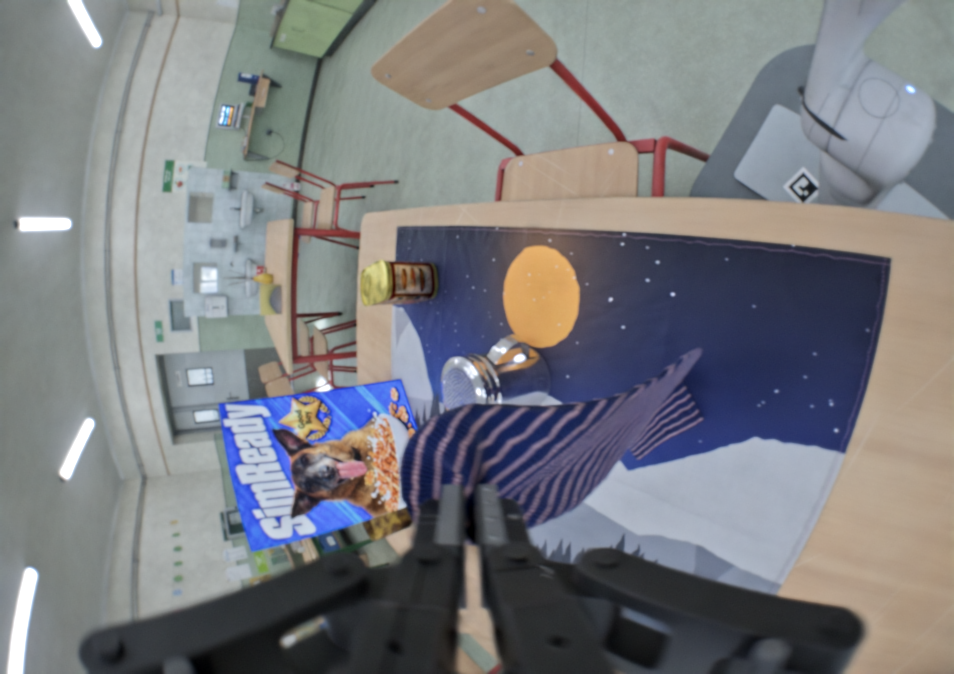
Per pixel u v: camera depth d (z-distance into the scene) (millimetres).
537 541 378
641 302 291
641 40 904
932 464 121
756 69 683
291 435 432
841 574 152
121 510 2242
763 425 216
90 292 2435
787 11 589
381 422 535
